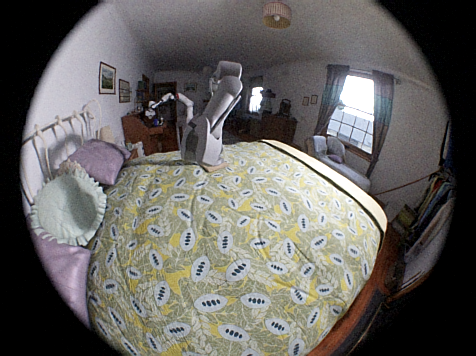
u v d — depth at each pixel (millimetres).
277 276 280
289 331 127
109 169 491
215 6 681
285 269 300
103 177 445
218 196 562
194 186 591
